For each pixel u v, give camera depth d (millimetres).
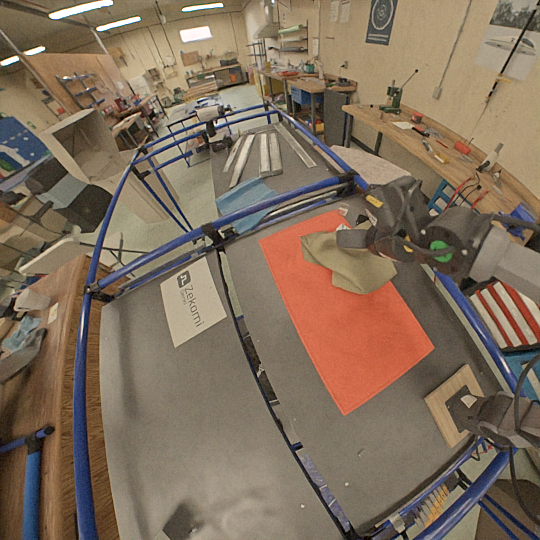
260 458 254
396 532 461
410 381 353
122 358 313
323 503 212
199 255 501
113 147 1135
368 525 184
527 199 915
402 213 183
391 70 1373
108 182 1032
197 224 1672
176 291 429
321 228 558
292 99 2300
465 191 902
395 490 223
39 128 2172
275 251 511
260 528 172
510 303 898
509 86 686
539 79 530
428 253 159
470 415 244
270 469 244
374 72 1553
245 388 332
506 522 388
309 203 639
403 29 990
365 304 446
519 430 136
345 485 233
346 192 671
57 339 347
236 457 249
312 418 310
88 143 938
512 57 574
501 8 454
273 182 667
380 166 1071
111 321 357
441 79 1030
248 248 513
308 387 344
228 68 4964
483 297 1093
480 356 373
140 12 2223
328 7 1375
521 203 666
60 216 1392
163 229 1629
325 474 245
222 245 533
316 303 443
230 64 4838
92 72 1459
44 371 281
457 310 1330
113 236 1036
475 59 747
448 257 151
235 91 4973
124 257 1422
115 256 907
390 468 251
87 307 306
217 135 762
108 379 277
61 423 232
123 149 2359
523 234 724
